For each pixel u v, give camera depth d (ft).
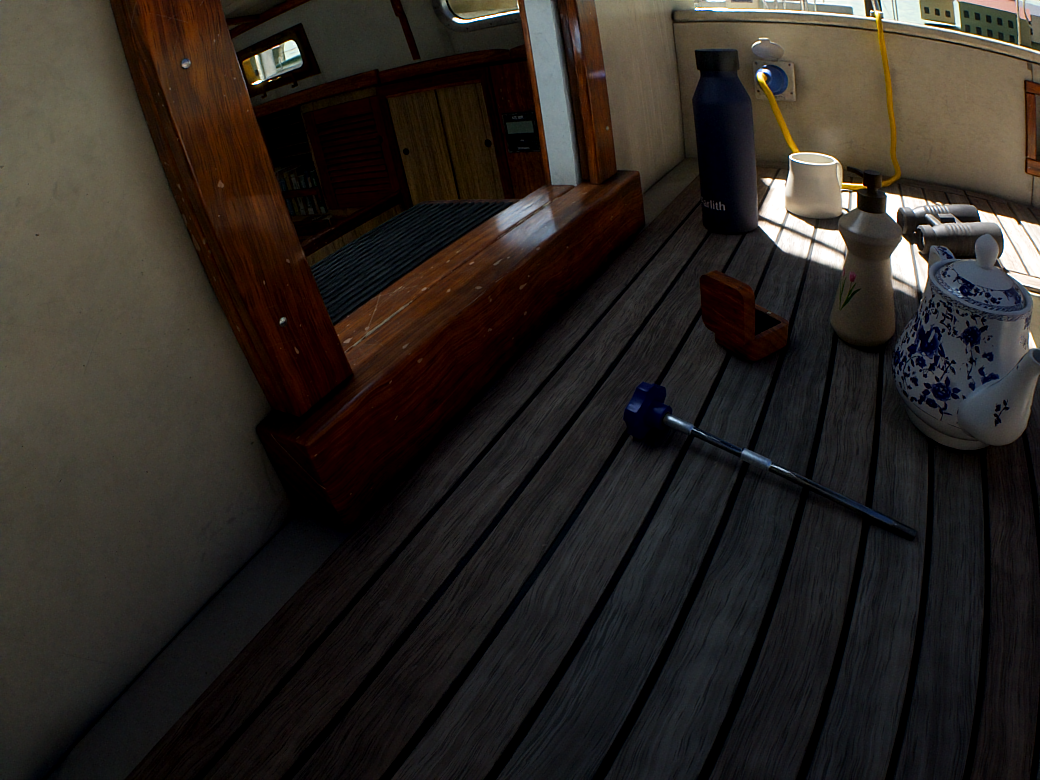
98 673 1.095
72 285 0.974
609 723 0.965
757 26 3.235
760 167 3.566
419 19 5.219
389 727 1.025
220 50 1.007
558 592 1.240
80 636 1.056
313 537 1.537
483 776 0.916
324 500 1.468
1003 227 2.405
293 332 1.378
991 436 1.076
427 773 0.933
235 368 1.393
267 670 1.165
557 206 2.461
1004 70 2.346
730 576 1.178
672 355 1.904
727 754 0.859
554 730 0.974
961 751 0.690
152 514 1.232
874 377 1.606
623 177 2.700
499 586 1.282
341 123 6.715
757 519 1.287
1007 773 0.604
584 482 1.503
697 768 0.853
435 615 1.243
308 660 1.179
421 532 1.457
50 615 0.985
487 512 1.477
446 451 1.704
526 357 2.043
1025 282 1.897
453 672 1.116
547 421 1.733
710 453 1.496
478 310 1.852
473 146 5.741
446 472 1.630
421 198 6.443
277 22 5.914
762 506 1.315
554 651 1.120
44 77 0.771
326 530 1.552
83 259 0.984
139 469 1.190
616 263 2.560
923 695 0.817
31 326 0.905
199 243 1.191
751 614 1.089
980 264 1.121
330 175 7.335
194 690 1.152
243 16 5.695
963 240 2.060
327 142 7.047
